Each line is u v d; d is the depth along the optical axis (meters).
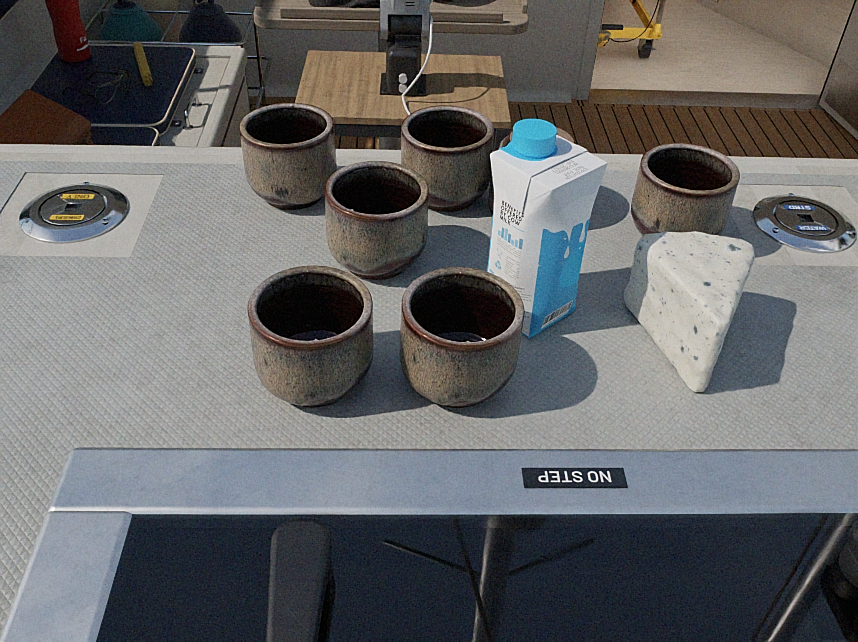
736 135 2.842
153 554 0.471
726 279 0.581
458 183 0.718
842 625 0.465
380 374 0.596
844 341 0.640
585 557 0.484
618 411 0.577
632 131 2.836
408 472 0.478
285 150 0.692
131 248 0.698
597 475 0.479
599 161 0.566
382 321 0.638
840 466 0.492
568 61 2.915
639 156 0.842
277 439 0.547
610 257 0.710
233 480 0.470
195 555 0.473
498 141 1.564
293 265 0.686
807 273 0.703
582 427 0.565
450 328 0.606
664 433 0.563
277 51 2.863
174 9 2.555
